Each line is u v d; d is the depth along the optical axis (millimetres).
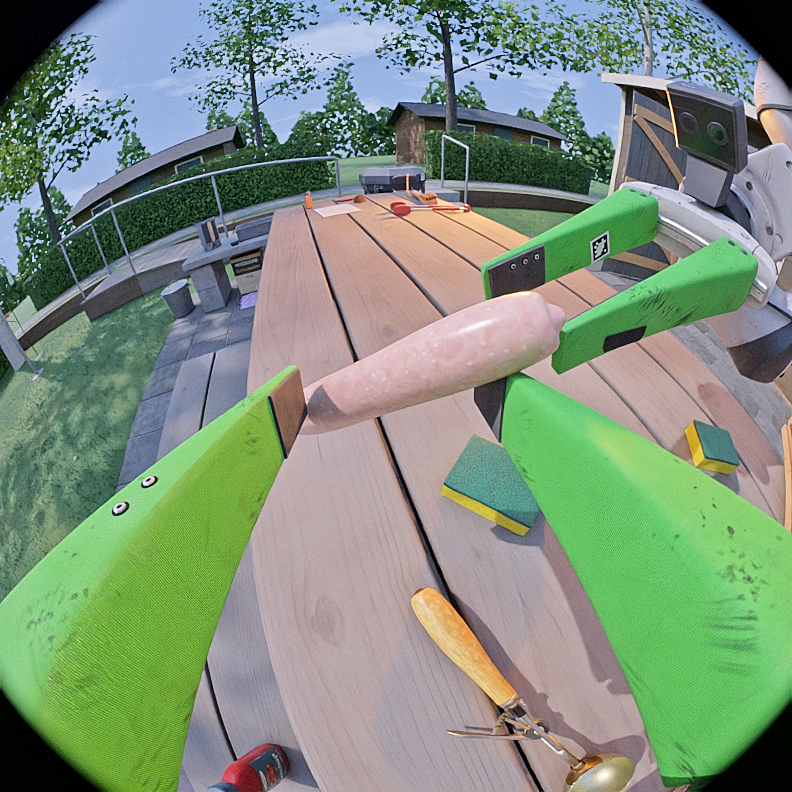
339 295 489
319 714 120
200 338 1773
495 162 5058
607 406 302
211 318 1955
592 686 116
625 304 77
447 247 663
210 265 1785
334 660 151
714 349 1630
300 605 179
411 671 146
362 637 165
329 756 94
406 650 158
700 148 58
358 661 152
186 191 3615
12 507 693
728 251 66
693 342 1675
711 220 78
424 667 148
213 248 1837
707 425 242
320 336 406
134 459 1091
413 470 261
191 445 51
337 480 255
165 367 1575
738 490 195
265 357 379
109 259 3664
